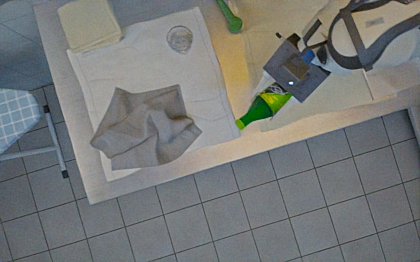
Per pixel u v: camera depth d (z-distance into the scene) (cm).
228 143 114.7
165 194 201.7
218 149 114.6
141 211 201.3
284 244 200.5
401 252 200.2
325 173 201.9
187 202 201.5
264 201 201.4
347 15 61.1
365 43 60.6
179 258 200.3
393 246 200.4
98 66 115.6
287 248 200.4
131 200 201.6
